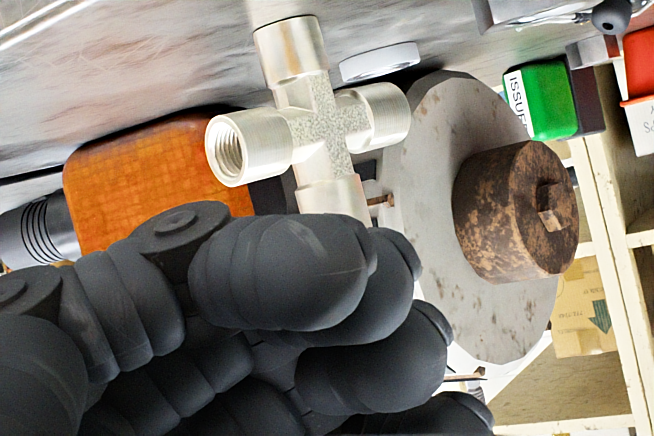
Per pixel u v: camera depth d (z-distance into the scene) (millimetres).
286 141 217
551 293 516
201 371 114
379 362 117
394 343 117
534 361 2677
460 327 445
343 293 93
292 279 92
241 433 125
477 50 462
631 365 1983
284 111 224
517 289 489
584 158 1958
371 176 431
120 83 253
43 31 165
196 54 240
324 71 228
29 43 171
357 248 95
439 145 457
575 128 687
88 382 99
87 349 96
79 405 90
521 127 521
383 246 108
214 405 126
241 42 241
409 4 253
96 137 379
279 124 217
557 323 2133
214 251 97
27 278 100
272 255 93
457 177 460
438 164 453
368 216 231
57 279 97
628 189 2116
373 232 111
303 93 225
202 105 371
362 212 229
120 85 257
